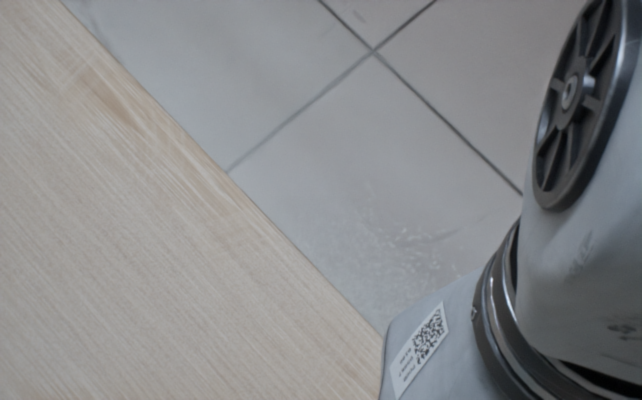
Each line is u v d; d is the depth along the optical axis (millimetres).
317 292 636
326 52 1621
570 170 268
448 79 1600
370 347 625
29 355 634
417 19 1628
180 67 1626
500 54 1606
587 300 274
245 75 1617
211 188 656
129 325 636
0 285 646
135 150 665
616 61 259
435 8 1632
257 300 636
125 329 635
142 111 672
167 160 663
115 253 648
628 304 271
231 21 1642
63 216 656
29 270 648
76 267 647
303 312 633
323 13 1638
